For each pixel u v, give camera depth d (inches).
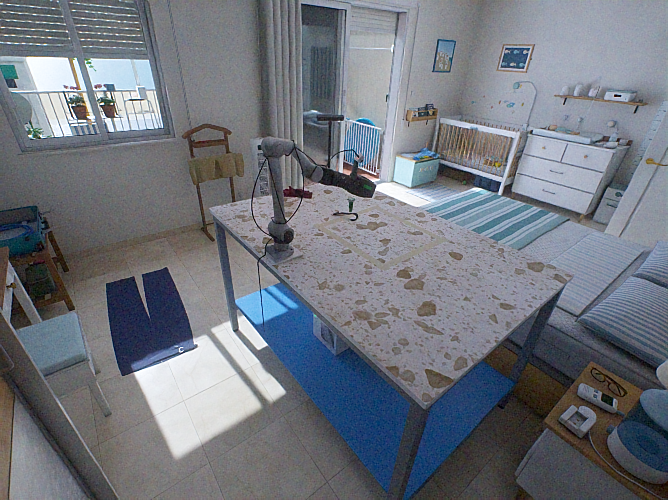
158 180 122.74
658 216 111.91
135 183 118.51
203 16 109.71
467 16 183.62
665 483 41.17
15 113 93.62
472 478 61.01
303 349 73.97
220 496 56.90
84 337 65.09
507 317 45.56
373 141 201.45
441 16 172.19
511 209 112.67
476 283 52.21
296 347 74.39
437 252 60.07
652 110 144.92
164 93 113.24
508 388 67.37
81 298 99.32
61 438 41.01
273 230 54.07
